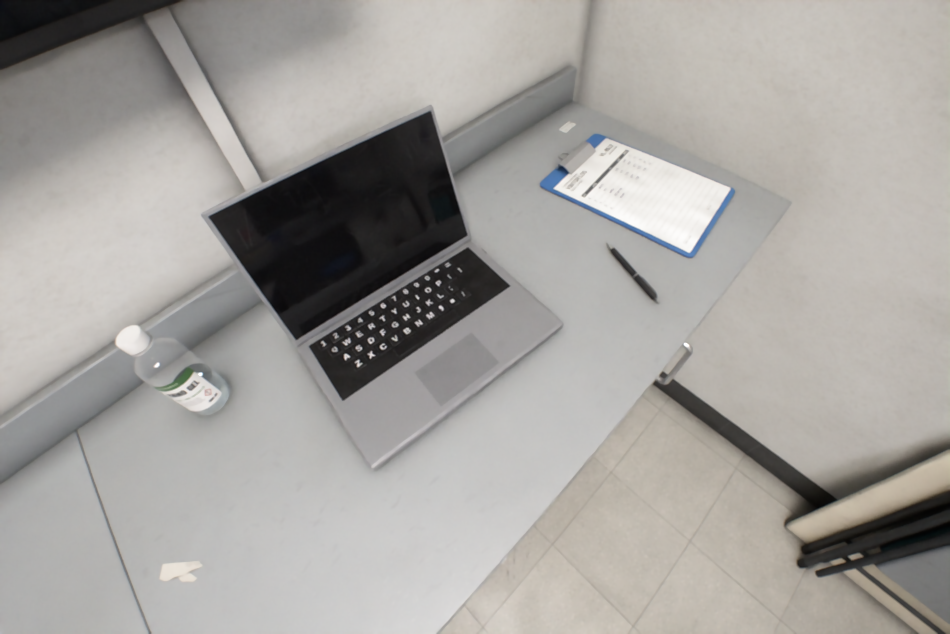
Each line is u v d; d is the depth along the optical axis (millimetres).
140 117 426
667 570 1181
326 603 426
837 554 1035
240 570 447
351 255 587
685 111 846
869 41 567
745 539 1212
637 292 643
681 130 878
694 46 755
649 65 841
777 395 1117
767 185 811
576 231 725
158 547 462
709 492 1298
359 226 575
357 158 533
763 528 1226
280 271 536
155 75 415
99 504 492
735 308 1054
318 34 510
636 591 1155
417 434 516
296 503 487
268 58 485
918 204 638
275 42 480
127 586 439
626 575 1181
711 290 639
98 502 494
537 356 588
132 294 527
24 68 339
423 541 459
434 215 640
